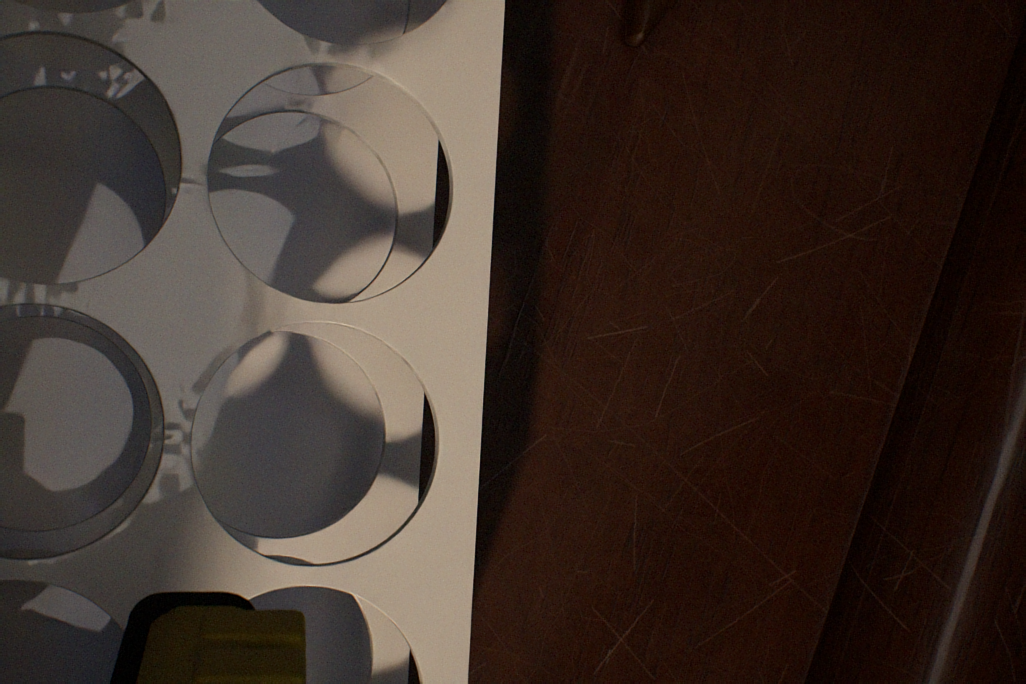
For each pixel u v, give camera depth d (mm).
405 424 306
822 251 380
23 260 323
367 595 255
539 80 361
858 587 372
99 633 325
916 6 389
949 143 390
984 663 362
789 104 379
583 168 363
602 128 365
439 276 260
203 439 332
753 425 373
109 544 245
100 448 326
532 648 357
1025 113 386
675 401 368
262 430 336
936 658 361
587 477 362
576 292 362
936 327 382
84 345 326
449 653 259
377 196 344
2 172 323
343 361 341
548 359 360
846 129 383
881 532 373
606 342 364
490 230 263
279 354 337
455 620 259
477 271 262
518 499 357
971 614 362
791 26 379
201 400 332
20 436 322
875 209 384
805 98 380
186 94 250
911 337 386
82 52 328
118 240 329
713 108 373
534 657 357
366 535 303
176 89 250
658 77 369
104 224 328
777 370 376
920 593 364
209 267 250
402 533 257
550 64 362
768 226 376
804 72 380
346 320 256
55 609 323
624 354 365
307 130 340
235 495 334
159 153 294
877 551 372
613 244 365
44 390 324
